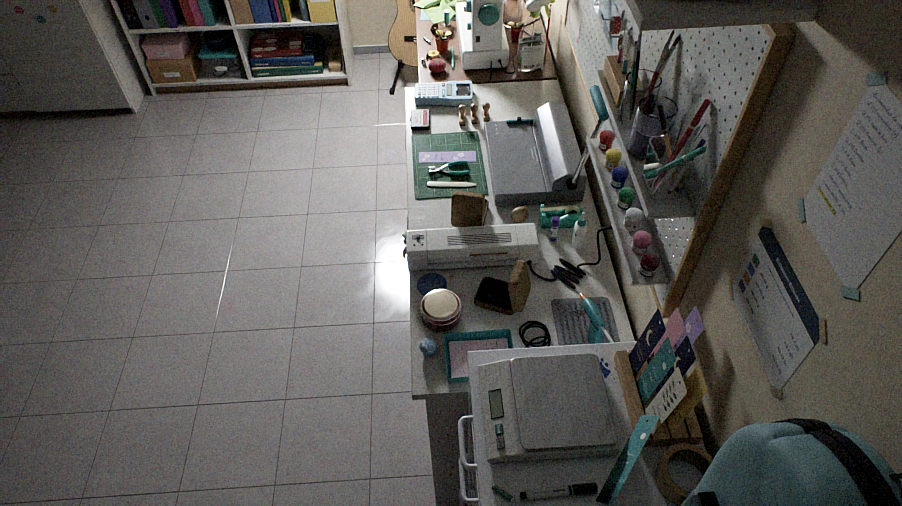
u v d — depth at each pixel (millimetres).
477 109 2101
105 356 2452
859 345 756
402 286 2641
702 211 1102
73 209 2977
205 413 2287
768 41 871
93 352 2465
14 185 3093
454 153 2026
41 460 2187
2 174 3147
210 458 2177
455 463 1800
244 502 2078
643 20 792
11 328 2547
